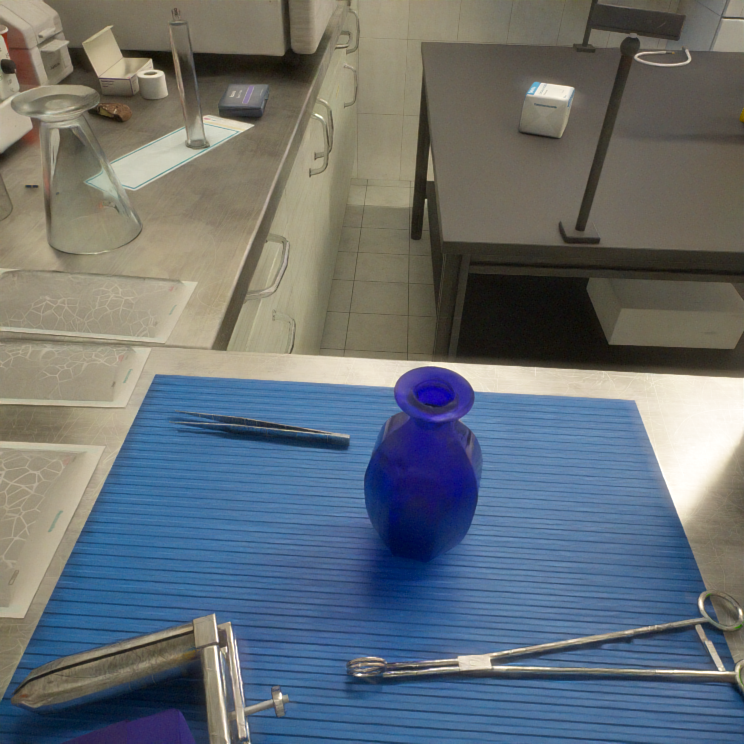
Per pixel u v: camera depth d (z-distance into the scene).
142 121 0.964
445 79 1.768
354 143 2.735
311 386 0.516
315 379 0.527
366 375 0.532
